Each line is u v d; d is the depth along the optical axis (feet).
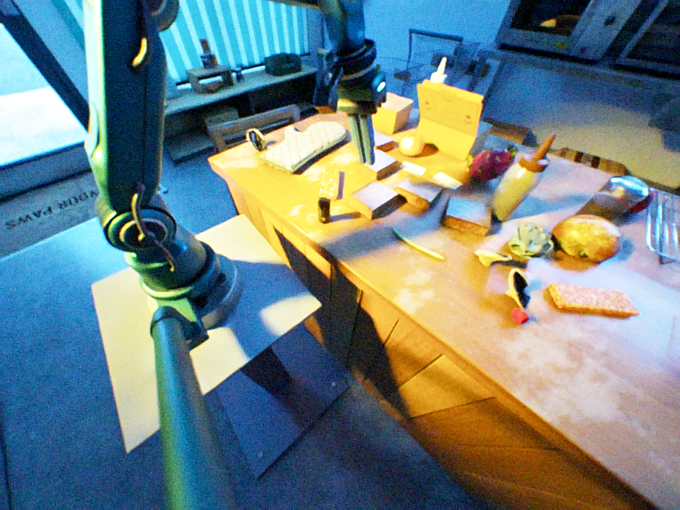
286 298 1.491
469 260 1.481
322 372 3.664
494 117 7.527
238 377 3.601
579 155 5.809
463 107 1.840
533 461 1.338
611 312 1.242
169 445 0.416
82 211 5.899
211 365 1.239
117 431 3.202
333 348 3.282
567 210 1.802
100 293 1.491
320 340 3.592
